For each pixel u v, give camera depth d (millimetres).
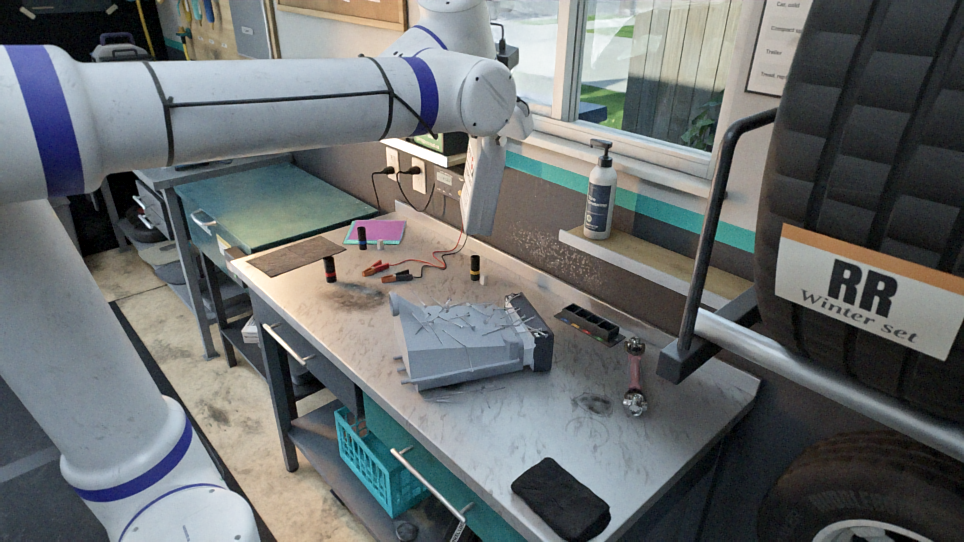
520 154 1588
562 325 1498
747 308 811
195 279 2586
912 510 885
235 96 568
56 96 468
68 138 476
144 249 3305
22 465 2182
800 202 453
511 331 1302
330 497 2084
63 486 2101
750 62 1069
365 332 1455
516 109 1012
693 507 1423
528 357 1315
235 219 2035
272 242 1887
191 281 2578
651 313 1426
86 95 486
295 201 2190
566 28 1395
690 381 1309
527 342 1312
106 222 3675
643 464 1093
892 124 390
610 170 1297
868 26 393
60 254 647
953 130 367
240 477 2156
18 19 3050
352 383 1406
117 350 725
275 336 1605
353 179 2327
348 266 1756
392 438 1331
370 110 664
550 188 1545
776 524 1077
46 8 3108
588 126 1493
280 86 596
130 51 3226
